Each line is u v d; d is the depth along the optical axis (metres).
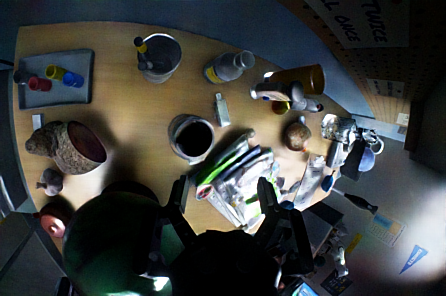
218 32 0.258
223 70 0.219
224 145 0.357
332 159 0.651
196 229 0.395
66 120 0.183
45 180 0.154
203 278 0.075
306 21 0.142
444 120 0.061
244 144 0.357
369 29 0.094
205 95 0.301
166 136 0.288
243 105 0.350
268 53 0.324
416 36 0.052
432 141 0.093
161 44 0.193
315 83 0.242
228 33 0.258
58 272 0.798
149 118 0.263
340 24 0.116
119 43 0.193
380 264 1.068
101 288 0.081
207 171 0.321
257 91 0.306
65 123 0.147
